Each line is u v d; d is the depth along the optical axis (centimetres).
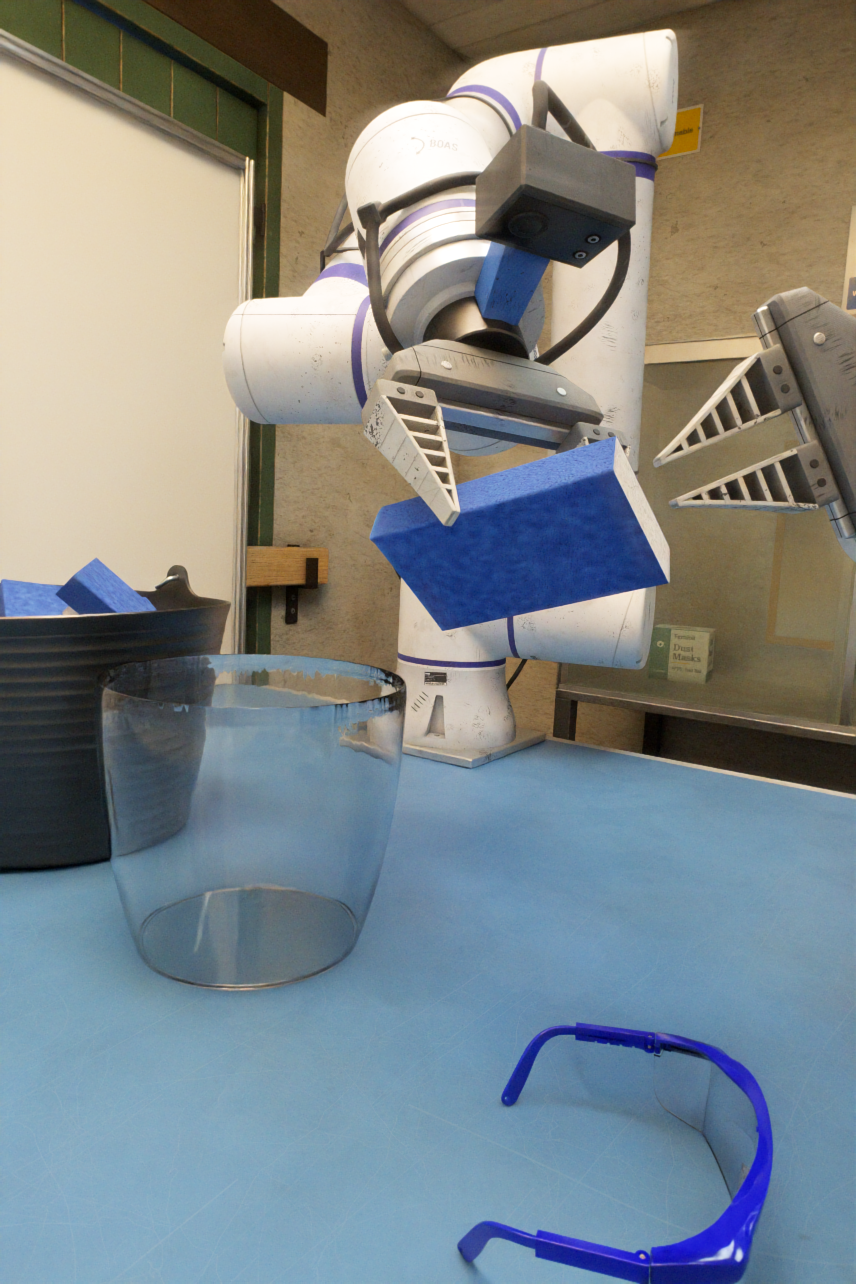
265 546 208.1
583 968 62.2
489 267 45.9
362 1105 46.4
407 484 258.7
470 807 97.2
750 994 59.8
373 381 64.9
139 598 83.5
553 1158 43.2
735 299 229.7
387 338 49.0
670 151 236.0
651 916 71.3
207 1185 40.4
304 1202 39.7
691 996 59.1
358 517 241.1
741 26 223.9
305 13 204.5
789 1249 38.4
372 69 226.0
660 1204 40.6
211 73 185.5
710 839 90.5
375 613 252.4
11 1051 49.7
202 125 187.2
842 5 210.9
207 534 158.9
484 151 54.4
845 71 211.6
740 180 226.8
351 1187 40.7
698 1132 45.6
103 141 133.7
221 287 155.5
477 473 277.7
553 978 60.6
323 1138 43.8
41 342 128.9
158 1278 35.4
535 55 99.3
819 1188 42.1
